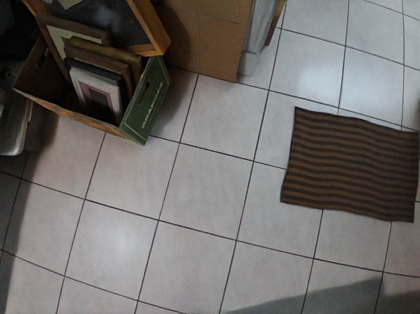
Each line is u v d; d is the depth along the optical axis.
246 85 1.039
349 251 0.921
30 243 0.908
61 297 0.873
